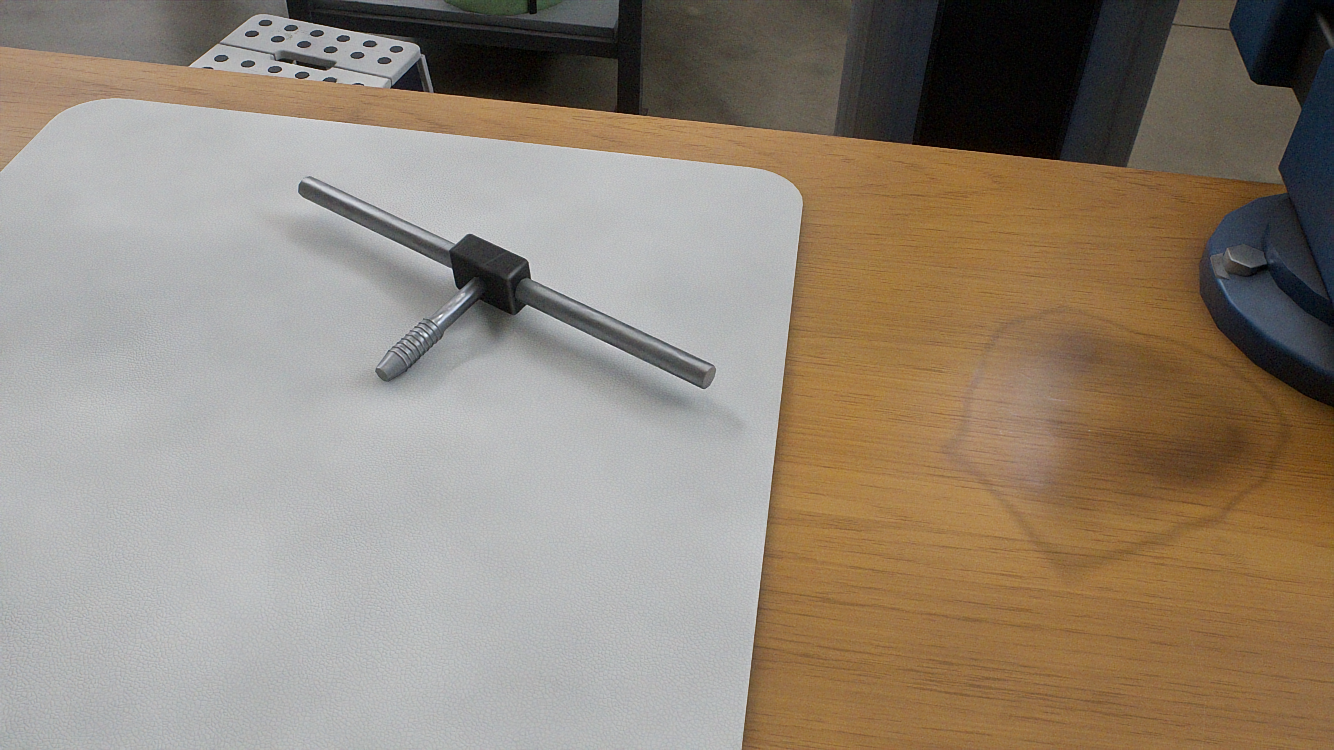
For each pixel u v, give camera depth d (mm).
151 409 478
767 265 560
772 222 584
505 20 2231
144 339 508
